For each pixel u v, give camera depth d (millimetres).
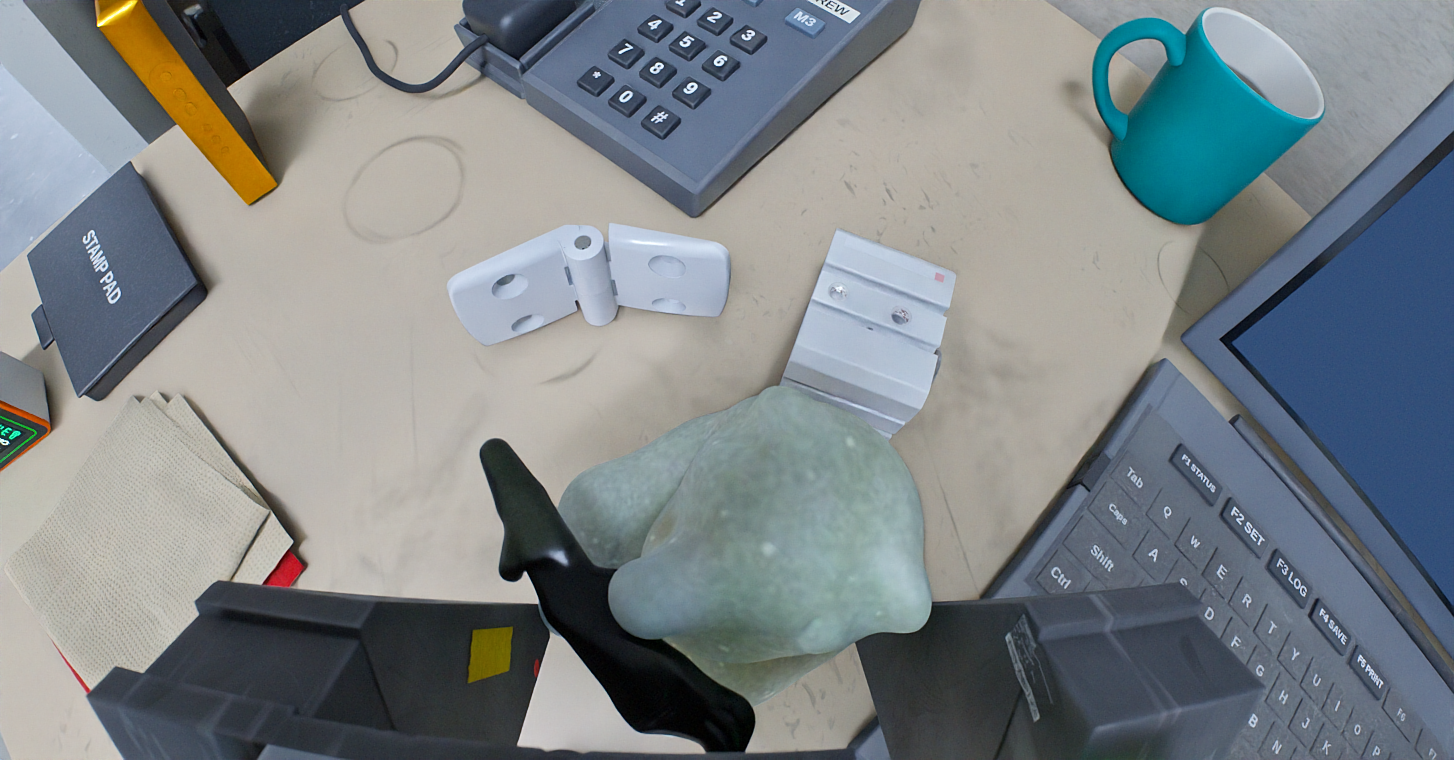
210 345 244
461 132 300
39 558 185
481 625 103
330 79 313
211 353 243
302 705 53
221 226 270
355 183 284
